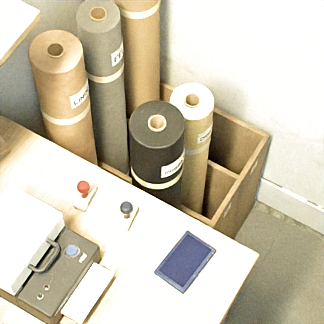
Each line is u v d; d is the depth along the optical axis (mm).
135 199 1762
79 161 1805
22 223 1588
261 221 2706
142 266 1691
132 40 2050
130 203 1684
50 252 1624
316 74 2063
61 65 1716
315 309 2569
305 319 2553
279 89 2195
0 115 1859
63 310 1601
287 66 2099
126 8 1949
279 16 1965
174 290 1668
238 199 2363
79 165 1800
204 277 1681
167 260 1683
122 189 1773
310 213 2610
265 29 2030
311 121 2233
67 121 1870
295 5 1906
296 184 2540
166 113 1757
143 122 1747
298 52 2033
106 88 2008
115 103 2078
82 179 1784
